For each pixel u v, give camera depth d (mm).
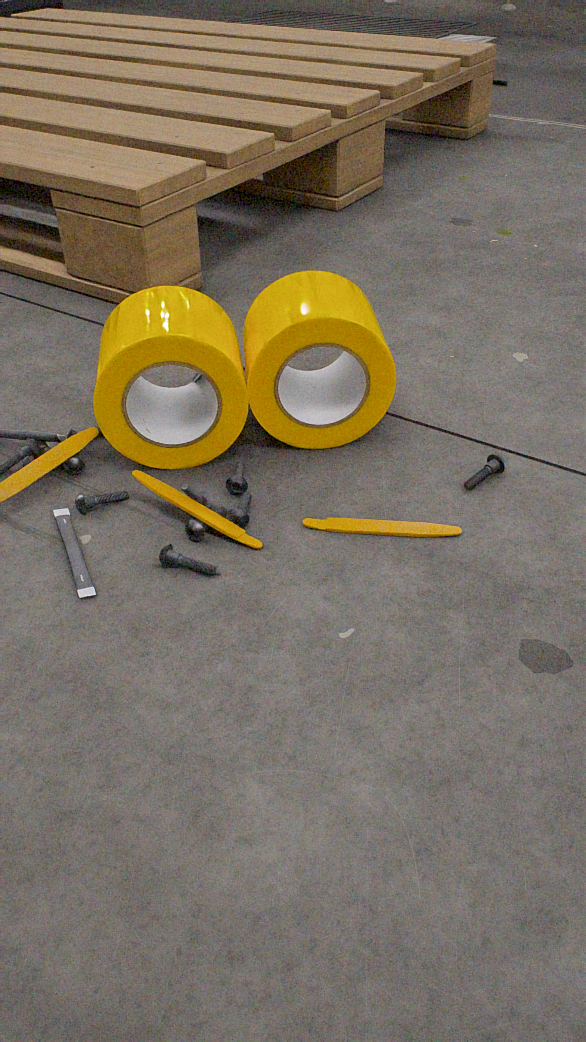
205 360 683
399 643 574
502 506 692
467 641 574
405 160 1491
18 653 575
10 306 1031
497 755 501
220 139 1061
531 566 633
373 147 1302
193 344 673
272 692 543
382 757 501
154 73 1410
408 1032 384
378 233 1204
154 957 413
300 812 474
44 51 1648
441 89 1426
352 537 665
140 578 632
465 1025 385
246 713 530
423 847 455
